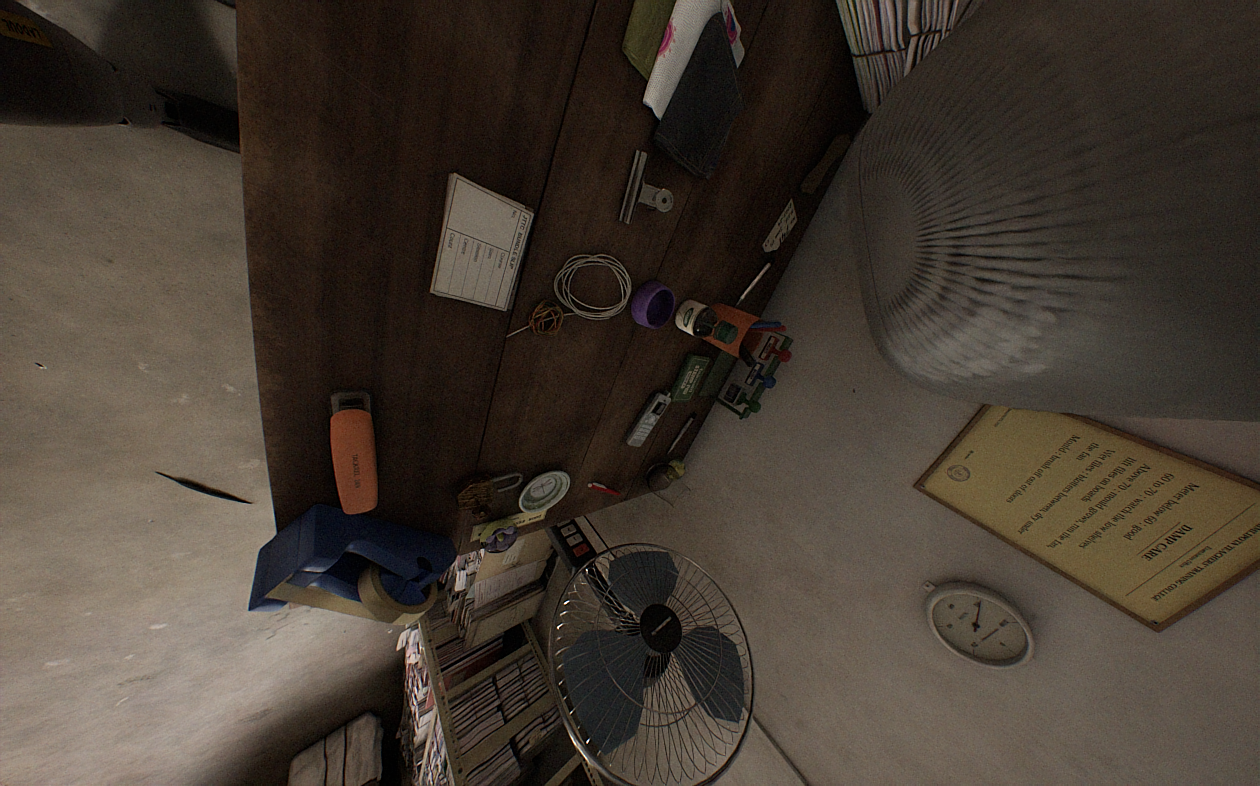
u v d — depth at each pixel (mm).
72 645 728
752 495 759
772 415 727
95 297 517
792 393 696
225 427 734
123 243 510
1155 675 353
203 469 744
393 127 206
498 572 1106
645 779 1002
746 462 772
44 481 576
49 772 825
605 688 510
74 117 209
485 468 429
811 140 507
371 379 280
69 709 787
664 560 752
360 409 266
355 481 270
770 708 711
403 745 1956
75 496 615
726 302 601
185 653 929
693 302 502
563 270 348
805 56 403
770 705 712
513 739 1198
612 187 334
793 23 363
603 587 706
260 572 265
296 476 278
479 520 475
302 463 276
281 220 194
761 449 745
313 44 166
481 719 1176
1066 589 410
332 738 1621
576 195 314
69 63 199
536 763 1578
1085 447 400
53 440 560
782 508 707
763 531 737
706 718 837
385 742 2109
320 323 235
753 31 336
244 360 698
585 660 531
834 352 635
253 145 171
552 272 343
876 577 575
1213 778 319
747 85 371
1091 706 388
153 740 996
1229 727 314
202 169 527
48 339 503
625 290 424
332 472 298
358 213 217
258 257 196
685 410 730
